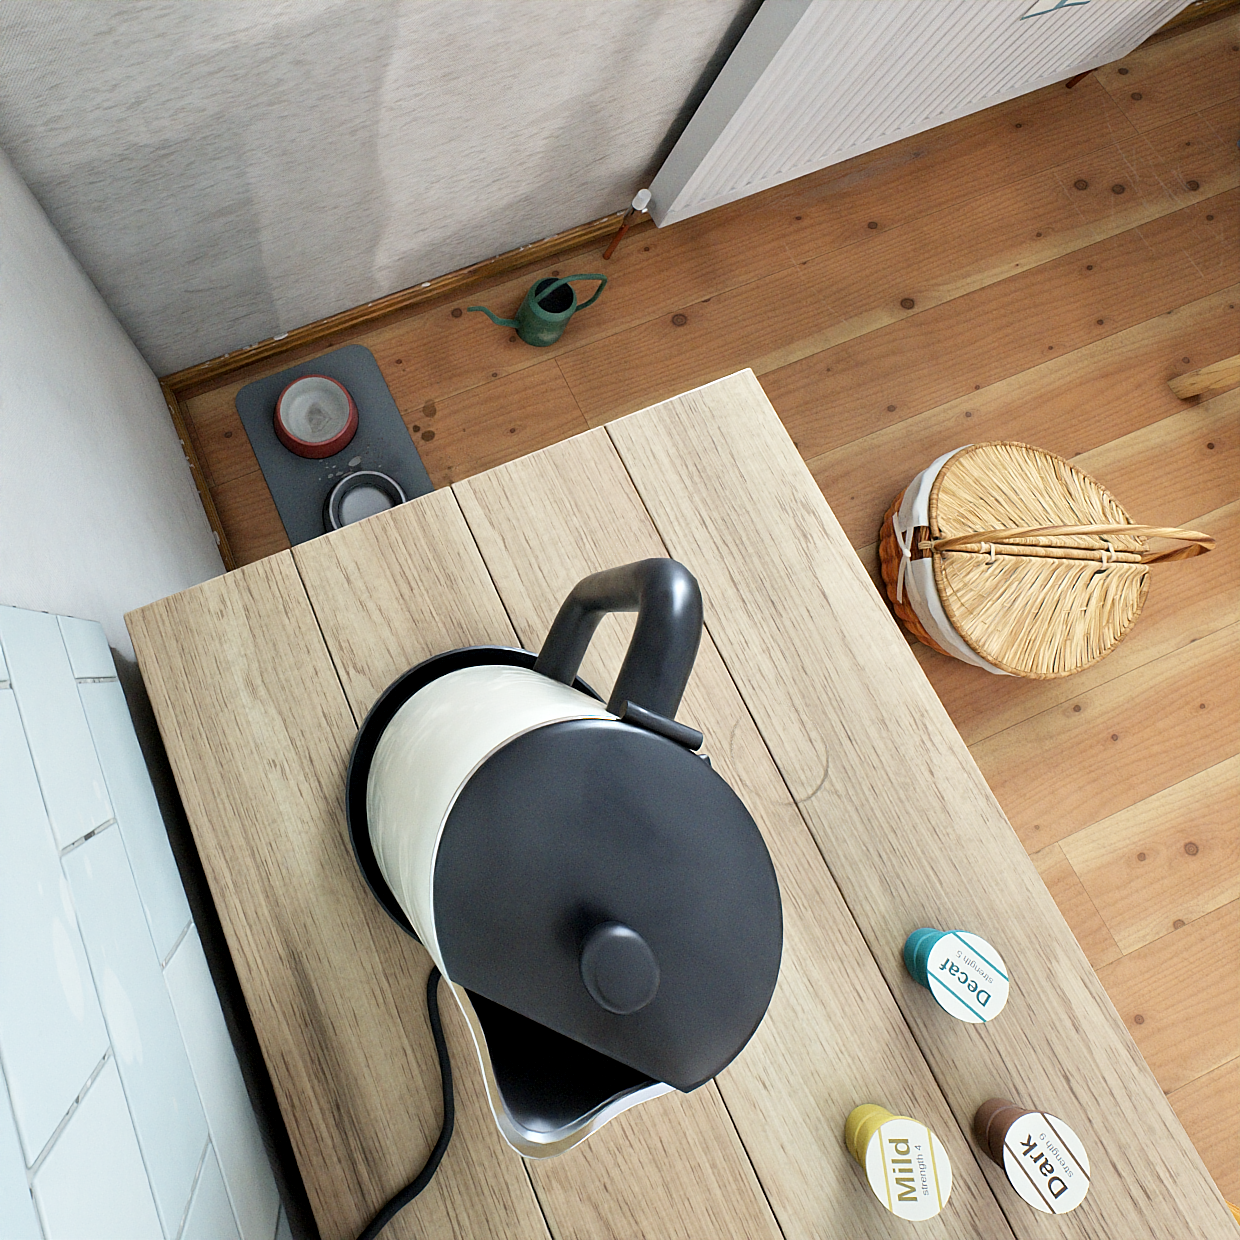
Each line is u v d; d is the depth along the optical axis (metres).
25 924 0.257
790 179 1.420
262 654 0.471
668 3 0.967
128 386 1.007
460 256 1.408
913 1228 0.398
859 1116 0.403
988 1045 0.419
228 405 1.445
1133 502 1.404
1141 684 1.322
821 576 0.485
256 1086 0.449
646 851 0.238
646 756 0.248
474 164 1.140
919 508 1.214
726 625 0.476
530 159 1.187
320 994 0.424
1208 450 1.431
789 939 0.432
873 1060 0.417
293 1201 0.436
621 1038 0.228
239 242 1.093
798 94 1.127
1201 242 1.543
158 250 1.037
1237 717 1.308
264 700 0.464
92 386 0.767
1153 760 1.290
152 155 0.867
